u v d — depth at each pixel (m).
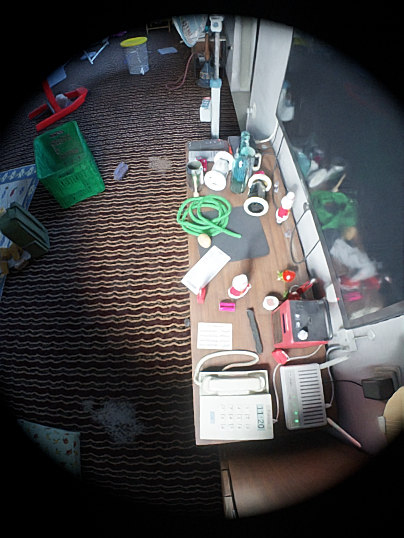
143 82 2.272
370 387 0.414
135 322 1.196
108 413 1.006
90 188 1.575
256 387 0.560
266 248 0.790
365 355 0.502
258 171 0.953
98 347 1.138
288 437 0.669
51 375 1.070
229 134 1.845
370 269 0.346
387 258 0.306
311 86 0.458
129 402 1.032
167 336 1.167
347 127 0.362
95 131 1.891
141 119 1.949
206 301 0.715
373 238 0.334
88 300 1.244
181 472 0.906
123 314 1.213
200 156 0.923
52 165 1.646
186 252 1.373
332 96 0.388
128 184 1.605
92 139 1.842
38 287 1.272
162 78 2.303
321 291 0.717
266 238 0.813
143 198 1.549
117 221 1.468
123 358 1.118
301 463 0.470
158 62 2.515
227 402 0.561
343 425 0.582
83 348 1.134
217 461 0.929
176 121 1.926
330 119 0.410
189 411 1.021
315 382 0.586
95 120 1.968
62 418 0.984
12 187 1.628
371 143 0.311
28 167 1.720
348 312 0.412
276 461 0.505
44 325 1.178
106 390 1.052
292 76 0.543
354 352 0.547
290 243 0.799
